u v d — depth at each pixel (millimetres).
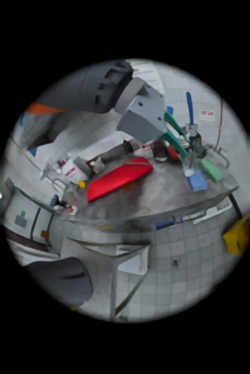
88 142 497
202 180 204
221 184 168
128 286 559
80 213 401
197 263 442
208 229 609
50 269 83
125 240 1033
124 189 363
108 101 52
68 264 158
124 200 327
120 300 396
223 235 395
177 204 226
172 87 149
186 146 133
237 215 378
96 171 567
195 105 197
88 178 588
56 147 463
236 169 369
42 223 2037
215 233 519
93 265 189
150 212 253
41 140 290
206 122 263
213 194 174
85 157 609
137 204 292
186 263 518
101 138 485
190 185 232
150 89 56
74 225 1656
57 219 2286
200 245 561
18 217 892
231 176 147
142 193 311
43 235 1808
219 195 160
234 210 448
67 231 1639
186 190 236
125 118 61
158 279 526
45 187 953
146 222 396
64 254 252
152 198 280
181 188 250
